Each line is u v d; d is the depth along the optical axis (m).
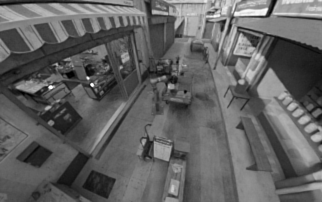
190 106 3.774
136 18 2.595
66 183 1.832
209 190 1.883
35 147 1.232
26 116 1.179
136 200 1.801
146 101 4.053
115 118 3.426
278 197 1.552
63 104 2.717
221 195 1.799
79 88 4.985
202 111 3.566
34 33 0.827
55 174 1.616
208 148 2.566
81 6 1.426
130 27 2.718
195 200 1.775
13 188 1.027
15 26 0.680
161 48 7.594
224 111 3.346
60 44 1.219
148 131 3.025
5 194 0.937
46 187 1.330
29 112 1.176
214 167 2.211
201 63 6.952
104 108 3.809
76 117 3.191
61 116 2.702
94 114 3.581
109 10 1.822
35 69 1.181
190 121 3.258
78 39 1.446
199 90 4.522
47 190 1.301
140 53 4.325
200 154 2.462
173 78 3.633
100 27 1.584
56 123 2.581
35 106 4.000
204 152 2.494
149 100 4.094
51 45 1.119
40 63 1.225
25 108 1.127
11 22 0.643
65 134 2.868
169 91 3.528
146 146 2.471
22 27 0.729
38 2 1.042
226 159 2.324
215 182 1.982
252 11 2.946
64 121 2.805
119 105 3.917
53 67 6.033
